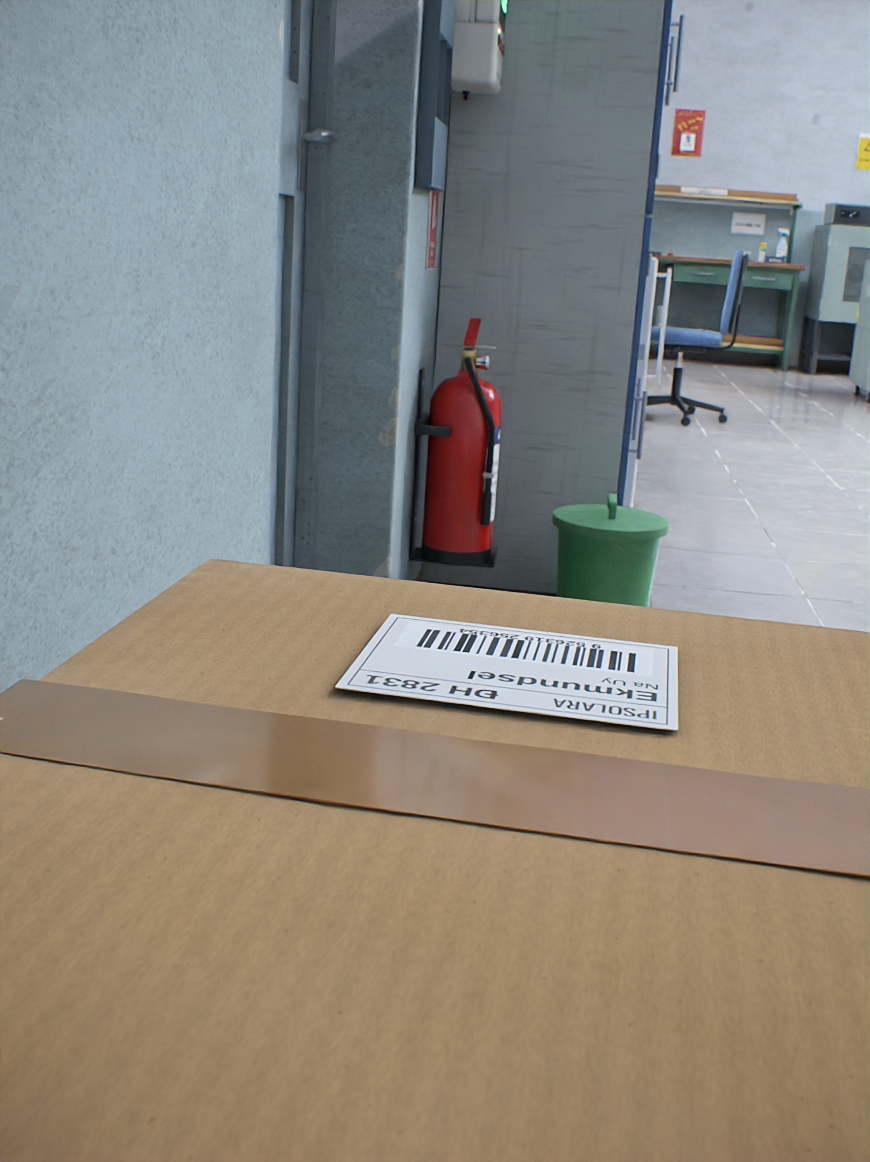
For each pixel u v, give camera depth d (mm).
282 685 365
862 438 6218
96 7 747
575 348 2695
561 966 230
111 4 769
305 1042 204
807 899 260
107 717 329
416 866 264
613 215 2611
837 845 283
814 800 306
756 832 288
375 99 2110
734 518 4146
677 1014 218
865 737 352
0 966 218
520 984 224
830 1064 206
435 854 269
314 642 404
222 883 252
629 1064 203
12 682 723
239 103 1072
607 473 2760
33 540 735
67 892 244
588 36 2520
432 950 233
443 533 2540
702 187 9480
